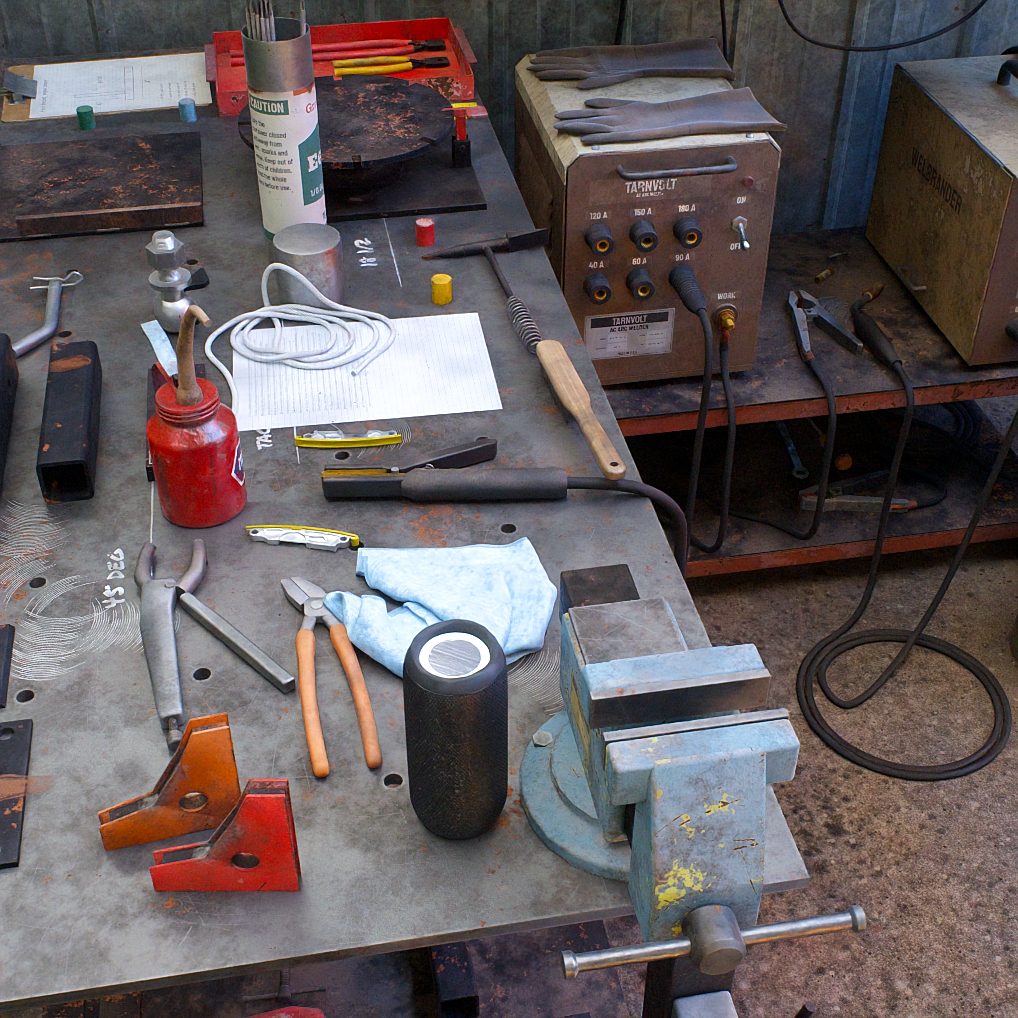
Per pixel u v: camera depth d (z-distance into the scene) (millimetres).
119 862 1110
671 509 1481
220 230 1924
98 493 1474
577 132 2184
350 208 1953
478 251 1864
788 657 2566
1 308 1764
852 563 2769
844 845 2240
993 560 2776
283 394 1615
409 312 1757
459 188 2001
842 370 2461
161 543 1411
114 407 1596
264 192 1778
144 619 1299
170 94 2275
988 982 2050
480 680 1022
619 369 2374
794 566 2761
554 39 2600
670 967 1273
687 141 2159
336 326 1730
